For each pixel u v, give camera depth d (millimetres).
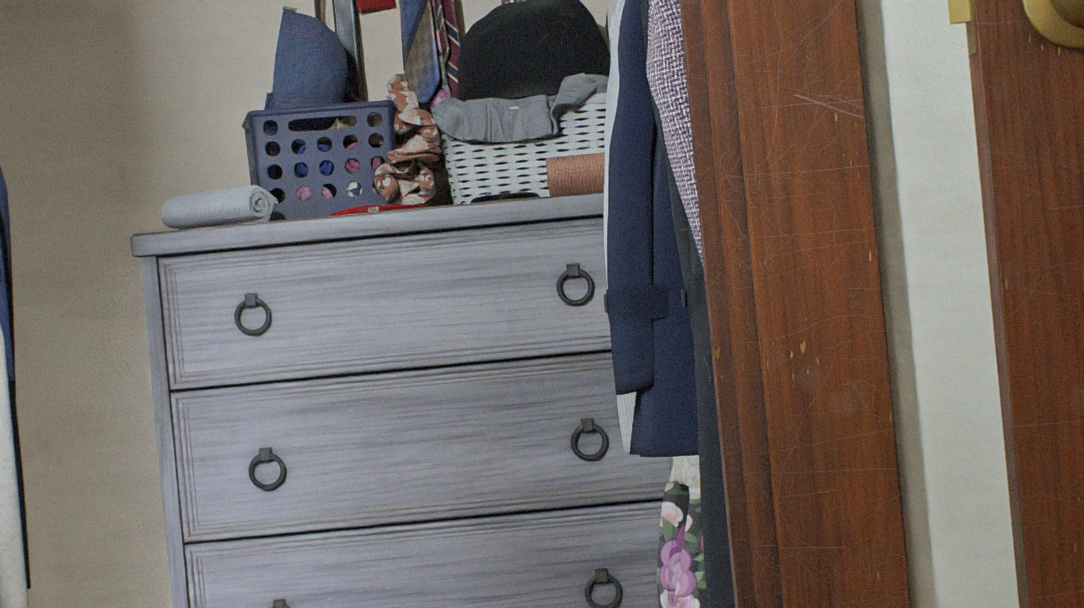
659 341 2127
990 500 1693
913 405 1693
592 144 3274
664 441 2128
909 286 1693
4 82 3537
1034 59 1507
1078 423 1507
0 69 3537
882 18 1692
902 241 1693
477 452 3140
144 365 3540
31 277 3537
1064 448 1507
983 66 1506
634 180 2124
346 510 3138
